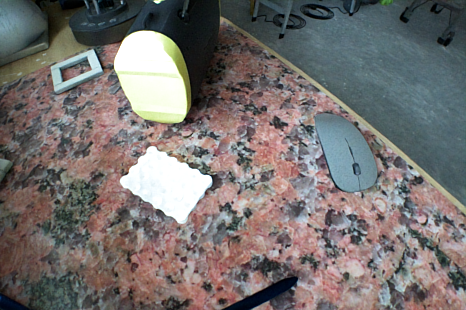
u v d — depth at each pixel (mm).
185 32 236
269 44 1773
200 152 289
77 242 226
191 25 246
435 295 194
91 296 198
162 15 226
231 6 2161
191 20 246
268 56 399
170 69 229
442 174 1132
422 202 248
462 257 212
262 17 2029
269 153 288
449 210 242
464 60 1750
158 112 281
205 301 199
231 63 387
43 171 274
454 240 222
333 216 243
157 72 234
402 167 275
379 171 273
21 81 379
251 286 207
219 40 428
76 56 400
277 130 308
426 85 1541
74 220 240
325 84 1515
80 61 400
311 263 217
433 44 1875
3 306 180
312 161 281
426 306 189
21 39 409
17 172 272
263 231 236
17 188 260
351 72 1594
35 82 375
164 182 261
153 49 214
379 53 1747
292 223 240
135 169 269
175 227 238
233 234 234
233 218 244
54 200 252
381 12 2190
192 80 267
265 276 212
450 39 1801
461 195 1060
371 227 235
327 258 219
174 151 290
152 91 261
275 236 233
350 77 1562
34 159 284
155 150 283
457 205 246
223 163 280
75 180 267
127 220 241
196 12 256
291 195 257
